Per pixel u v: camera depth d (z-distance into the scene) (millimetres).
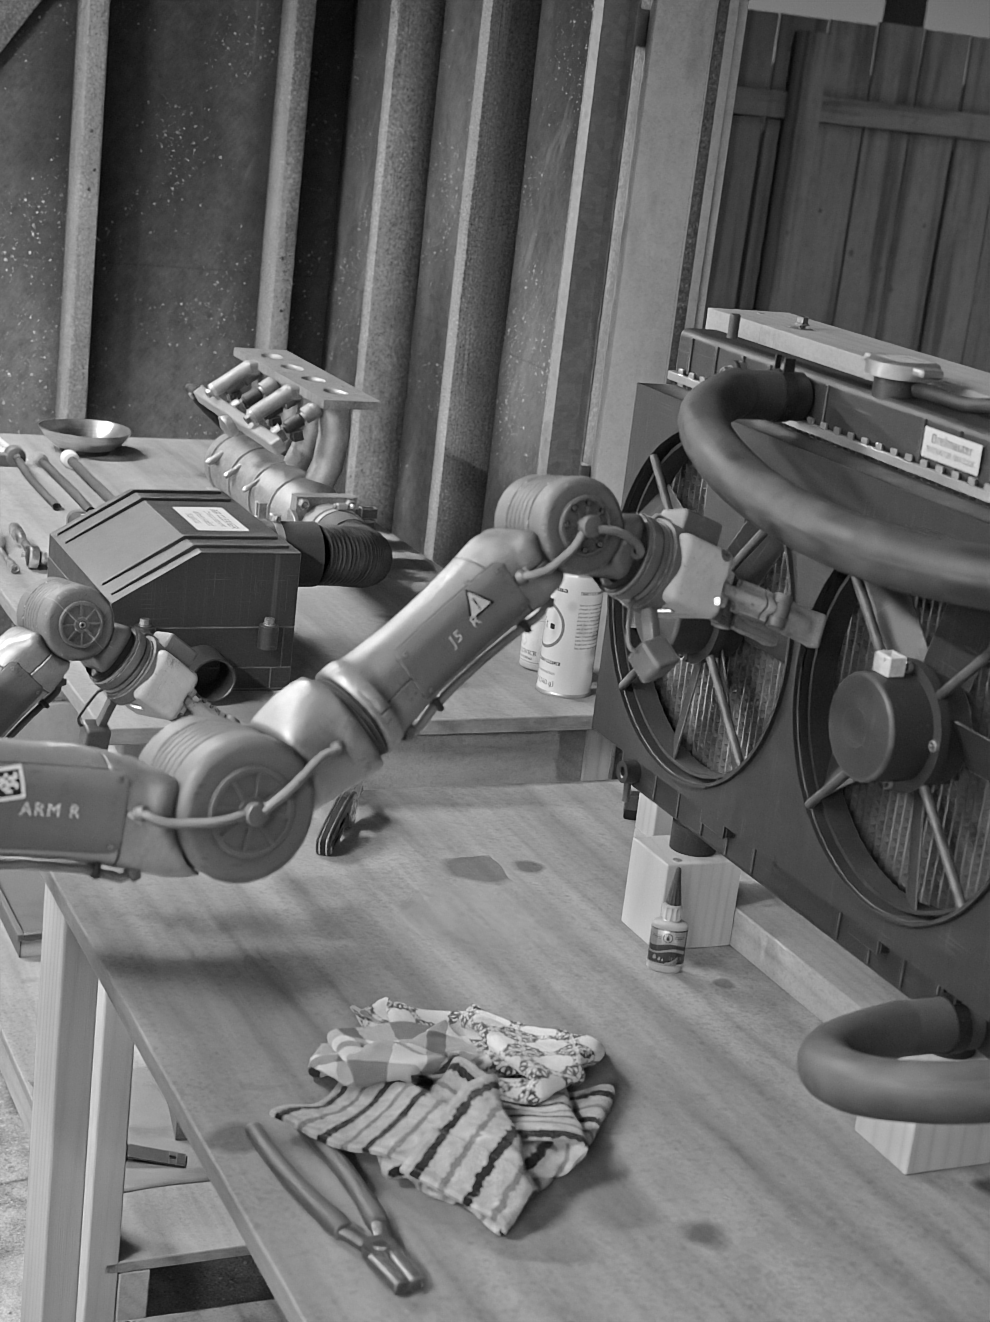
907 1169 1573
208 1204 2534
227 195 4217
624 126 2929
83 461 3394
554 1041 1670
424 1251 1402
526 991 1808
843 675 1695
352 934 1882
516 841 2149
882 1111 1332
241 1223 1426
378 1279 1365
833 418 1684
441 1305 1345
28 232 4081
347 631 2610
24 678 1851
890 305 7740
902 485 1550
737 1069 1712
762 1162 1569
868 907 1577
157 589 2252
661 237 3005
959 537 1475
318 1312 1322
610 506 1454
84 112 3966
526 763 2413
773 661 1788
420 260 3912
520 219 3517
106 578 2300
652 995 1830
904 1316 1393
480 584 1420
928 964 1516
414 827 2154
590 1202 1487
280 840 1342
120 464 3404
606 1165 1539
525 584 1435
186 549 2270
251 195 4237
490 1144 1456
